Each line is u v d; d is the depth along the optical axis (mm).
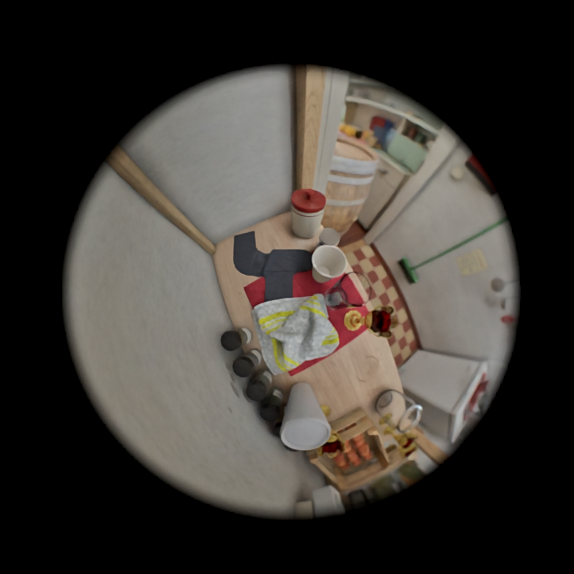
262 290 337
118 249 66
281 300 326
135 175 63
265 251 364
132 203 81
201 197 212
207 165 152
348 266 347
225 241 379
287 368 270
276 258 348
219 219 303
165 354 100
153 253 130
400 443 119
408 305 1063
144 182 86
